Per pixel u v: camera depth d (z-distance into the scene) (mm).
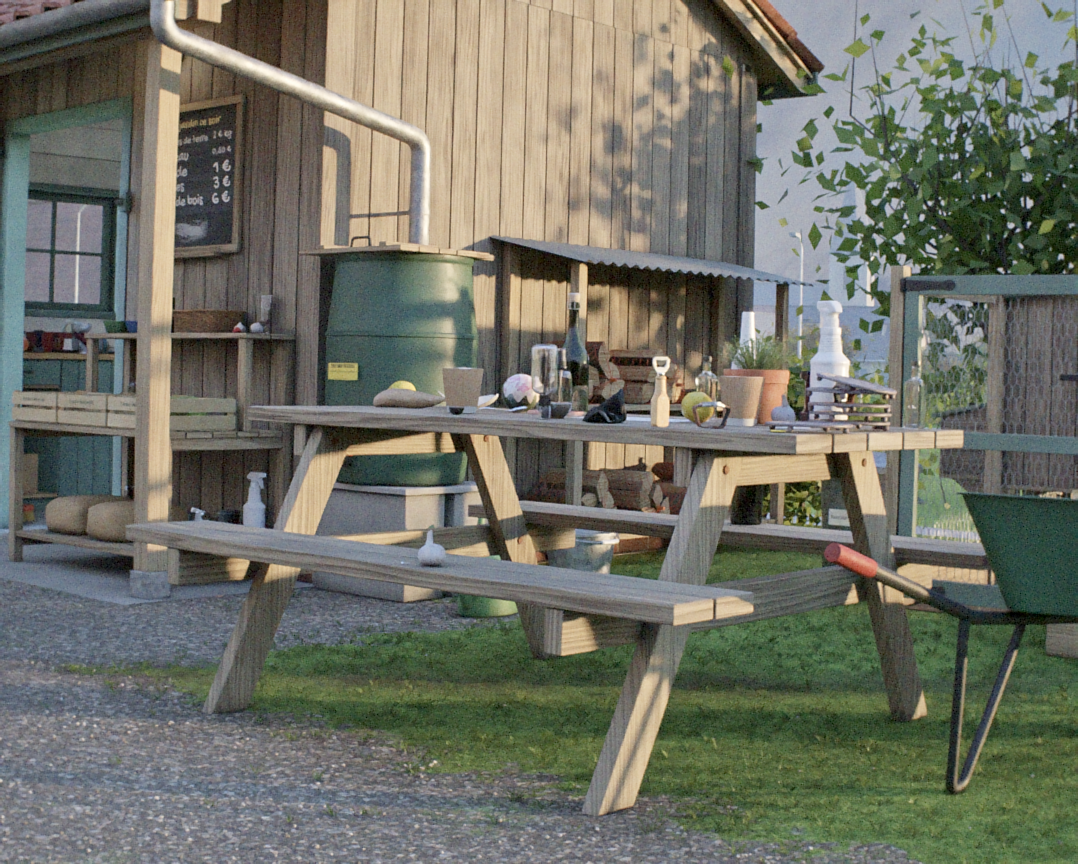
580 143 7389
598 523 4582
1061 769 3484
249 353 6218
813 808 3173
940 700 4270
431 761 3484
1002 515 3236
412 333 5895
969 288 5744
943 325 7831
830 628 5506
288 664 4615
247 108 6589
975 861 2802
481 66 6891
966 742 3763
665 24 7825
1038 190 8618
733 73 8260
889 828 3025
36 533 6572
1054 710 4131
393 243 5867
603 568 6146
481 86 6896
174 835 2876
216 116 6712
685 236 8000
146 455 5757
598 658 4782
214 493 6740
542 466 7282
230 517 6432
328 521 6165
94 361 6935
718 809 3163
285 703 4076
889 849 2885
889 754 3642
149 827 2918
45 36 6023
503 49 6999
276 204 6460
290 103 6404
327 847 2845
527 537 4734
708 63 8097
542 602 3089
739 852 2854
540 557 7295
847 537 4160
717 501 3343
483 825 3020
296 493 4096
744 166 8331
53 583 6071
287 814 3051
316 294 6297
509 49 7016
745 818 3098
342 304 5999
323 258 6272
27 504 8348
